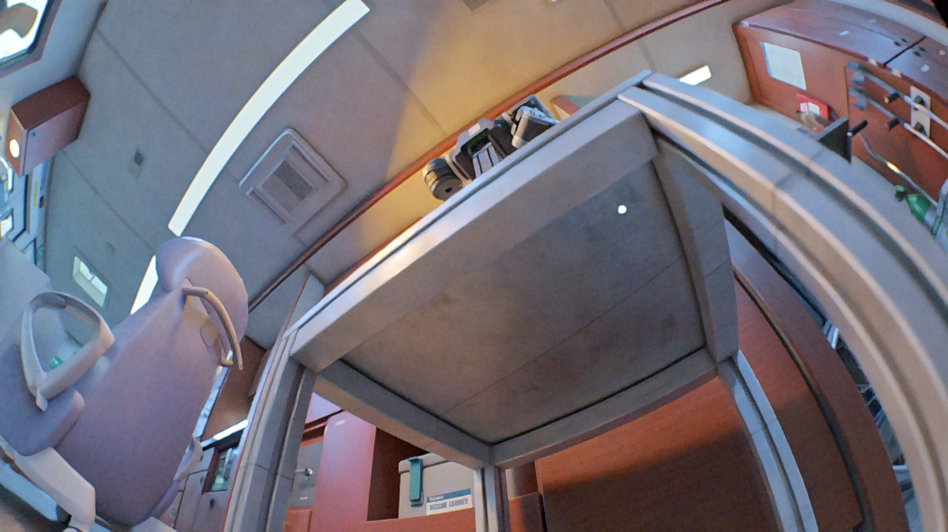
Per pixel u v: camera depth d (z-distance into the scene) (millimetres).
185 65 1359
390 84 1635
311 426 1368
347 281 322
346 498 945
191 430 947
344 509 917
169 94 1453
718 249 246
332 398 373
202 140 1708
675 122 146
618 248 292
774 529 236
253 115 1642
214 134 1697
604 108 208
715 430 390
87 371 553
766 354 392
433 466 751
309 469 1201
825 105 784
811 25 648
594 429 446
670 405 465
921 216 325
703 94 142
